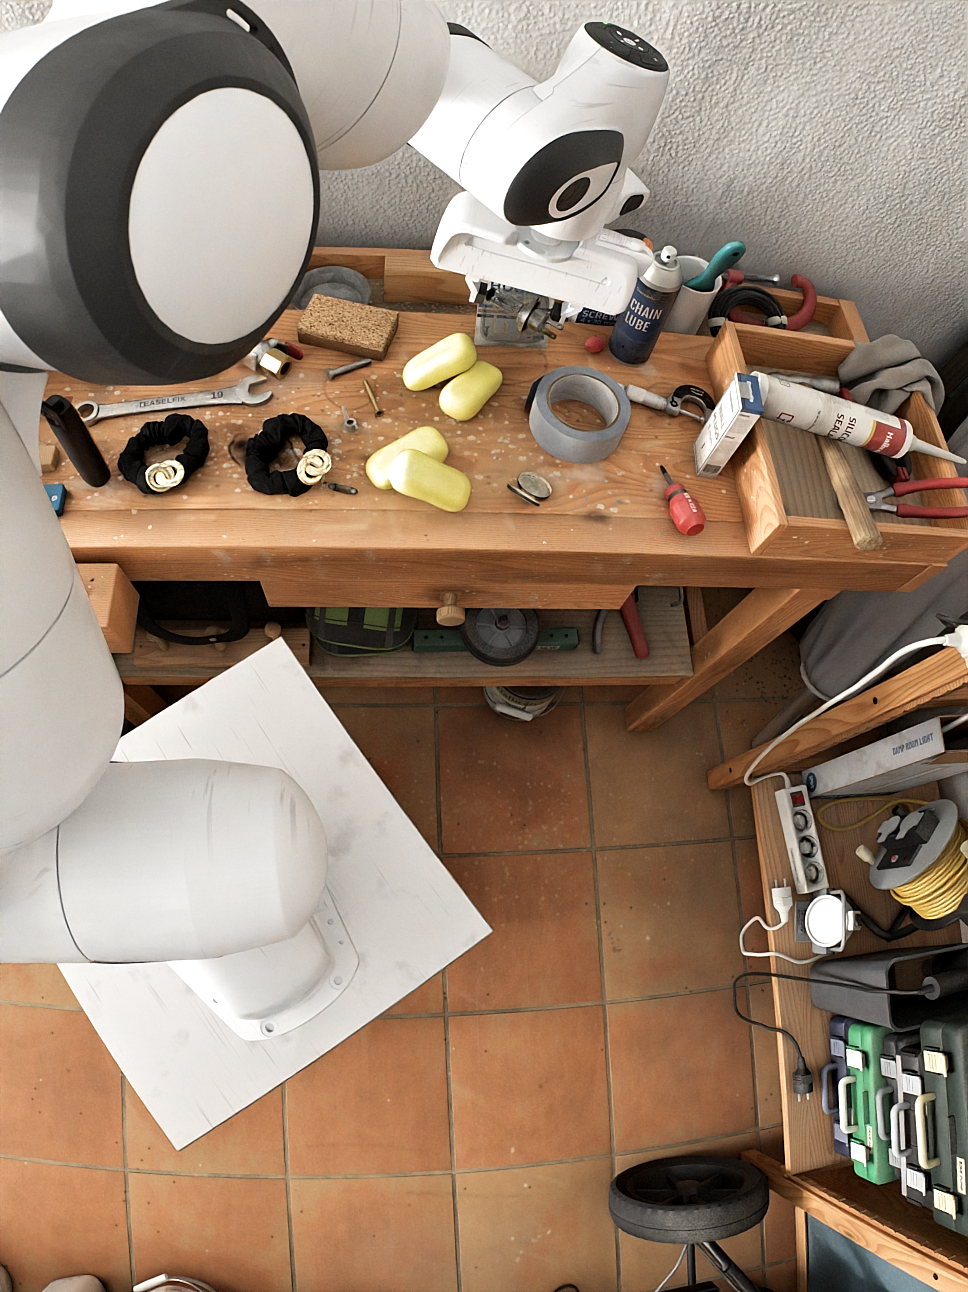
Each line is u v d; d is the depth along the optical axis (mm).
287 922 347
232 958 556
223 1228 1127
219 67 145
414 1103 1277
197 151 145
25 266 143
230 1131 1205
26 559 209
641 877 1507
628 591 898
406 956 671
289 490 748
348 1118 1249
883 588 919
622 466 838
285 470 777
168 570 775
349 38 228
